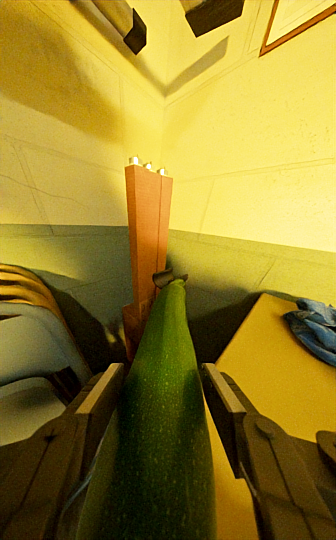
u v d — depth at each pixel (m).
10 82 0.194
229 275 0.374
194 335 0.576
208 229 0.370
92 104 0.257
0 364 0.194
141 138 0.339
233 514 0.074
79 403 0.055
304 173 0.222
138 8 0.240
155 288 0.469
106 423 0.058
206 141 0.302
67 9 0.197
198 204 0.365
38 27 0.189
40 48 0.197
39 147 0.239
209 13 0.192
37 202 0.269
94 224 0.360
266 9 0.195
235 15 0.192
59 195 0.286
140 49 0.248
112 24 0.220
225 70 0.244
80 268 0.391
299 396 0.128
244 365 0.153
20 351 0.204
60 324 0.224
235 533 0.069
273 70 0.209
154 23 0.261
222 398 0.054
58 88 0.223
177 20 0.266
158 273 0.224
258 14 0.201
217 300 0.431
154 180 0.274
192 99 0.293
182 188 0.381
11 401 0.195
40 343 0.217
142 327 0.499
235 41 0.225
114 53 0.246
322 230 0.230
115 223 0.398
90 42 0.223
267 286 0.318
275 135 0.230
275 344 0.183
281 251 0.278
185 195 0.382
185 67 0.282
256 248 0.307
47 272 0.339
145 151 0.360
